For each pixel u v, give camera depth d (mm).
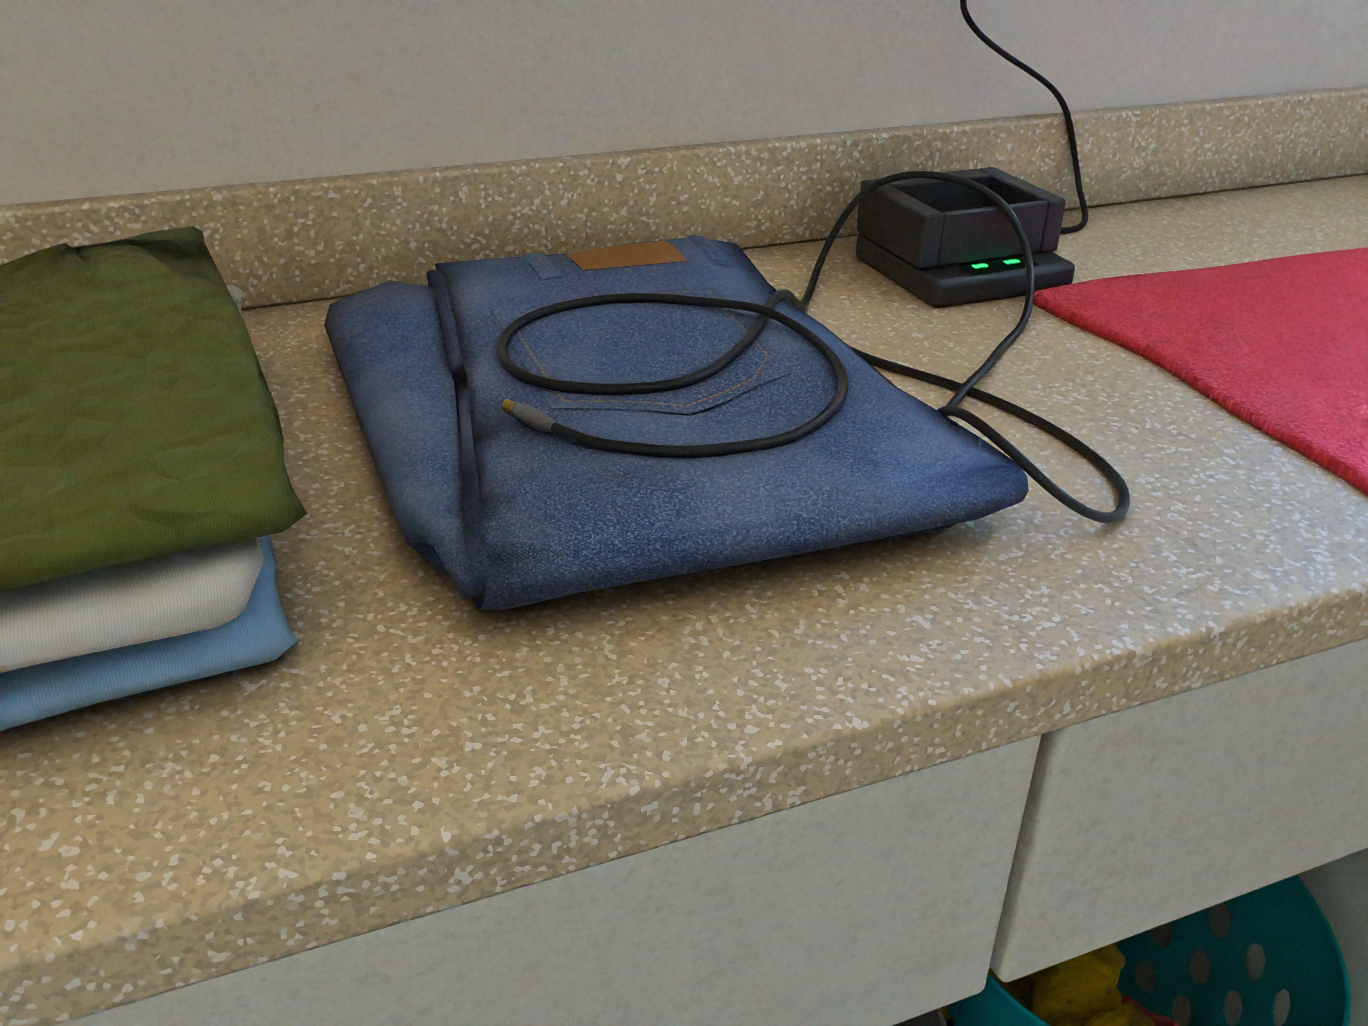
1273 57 957
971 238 762
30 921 345
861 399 564
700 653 457
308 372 656
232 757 404
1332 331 726
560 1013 438
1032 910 528
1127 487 559
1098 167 919
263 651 431
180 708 424
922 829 469
